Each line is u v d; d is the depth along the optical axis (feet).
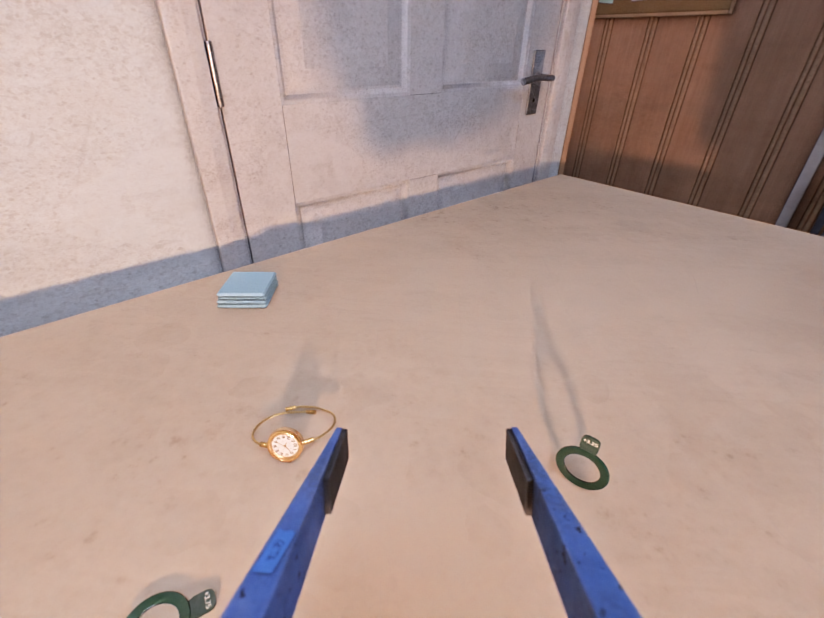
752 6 5.497
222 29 2.113
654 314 1.690
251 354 1.457
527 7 3.300
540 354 1.469
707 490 1.026
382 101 2.833
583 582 0.285
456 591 0.834
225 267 2.598
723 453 1.119
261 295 1.672
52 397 1.276
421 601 0.819
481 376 1.370
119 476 1.047
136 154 2.109
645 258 2.129
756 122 5.839
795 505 0.995
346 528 0.940
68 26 1.773
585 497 1.008
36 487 1.020
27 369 1.383
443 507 0.984
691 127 6.450
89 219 2.105
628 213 2.689
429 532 0.934
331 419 1.210
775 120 5.680
